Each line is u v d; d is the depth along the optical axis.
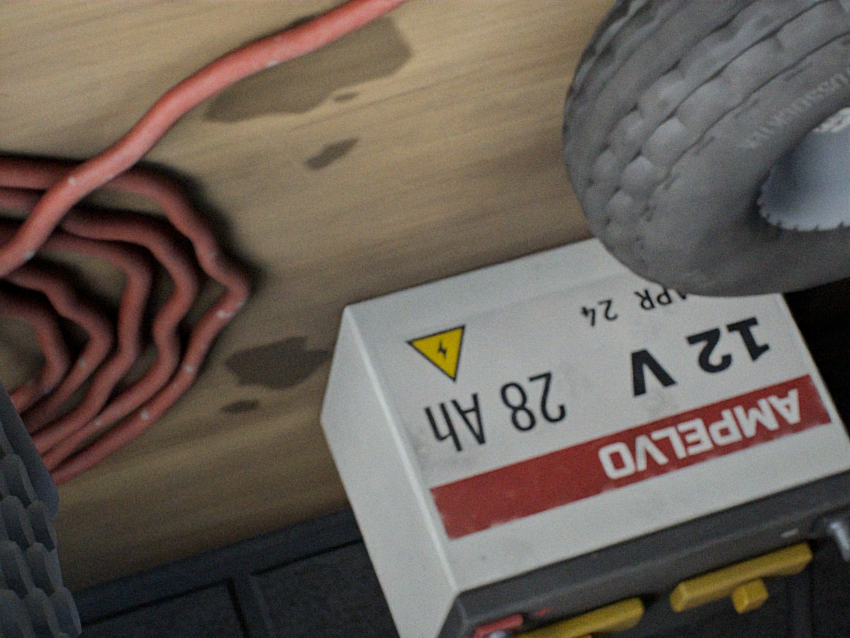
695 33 0.756
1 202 0.761
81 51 0.712
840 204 0.892
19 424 0.114
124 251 0.831
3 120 0.733
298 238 0.894
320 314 0.971
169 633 1.200
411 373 0.958
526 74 0.839
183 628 1.202
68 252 0.833
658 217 0.808
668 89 0.764
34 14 0.684
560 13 0.805
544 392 0.963
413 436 0.945
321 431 1.100
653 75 0.772
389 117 0.830
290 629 1.209
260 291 0.927
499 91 0.843
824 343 1.227
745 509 0.951
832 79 0.747
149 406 0.978
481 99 0.844
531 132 0.885
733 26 0.747
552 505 0.940
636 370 0.973
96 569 1.163
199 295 0.908
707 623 1.240
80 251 0.814
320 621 1.214
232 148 0.807
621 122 0.785
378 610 1.220
